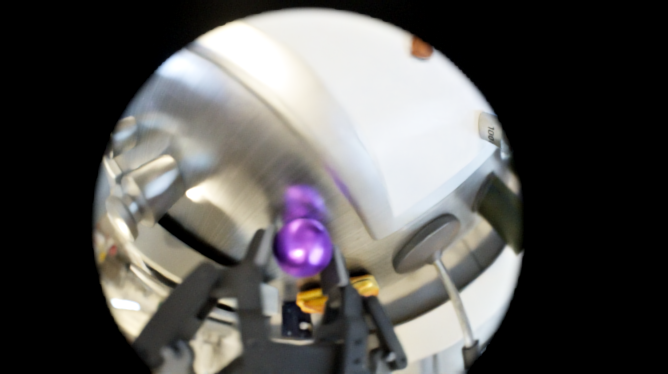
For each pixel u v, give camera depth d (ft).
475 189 0.251
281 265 0.242
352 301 0.197
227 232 0.339
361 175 0.181
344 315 0.168
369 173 0.178
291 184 0.257
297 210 0.305
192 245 0.377
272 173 0.237
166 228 0.304
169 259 0.245
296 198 0.282
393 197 0.206
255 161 0.216
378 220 0.250
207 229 0.325
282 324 0.812
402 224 0.265
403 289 0.827
